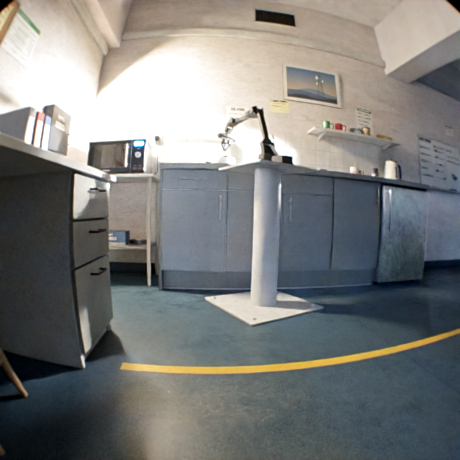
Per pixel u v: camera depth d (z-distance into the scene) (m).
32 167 0.693
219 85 2.546
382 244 2.179
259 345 1.233
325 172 2.080
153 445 0.567
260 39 2.503
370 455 0.486
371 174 2.295
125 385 0.842
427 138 2.786
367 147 2.735
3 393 0.591
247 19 2.493
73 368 0.885
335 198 2.145
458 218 2.944
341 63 2.630
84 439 0.529
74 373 0.852
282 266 2.151
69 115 1.773
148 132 2.528
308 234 2.148
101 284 1.152
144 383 0.873
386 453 0.476
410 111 2.754
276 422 0.691
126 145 2.085
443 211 2.904
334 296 1.999
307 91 2.615
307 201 2.126
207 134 2.572
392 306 1.688
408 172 2.808
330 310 1.694
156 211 2.550
